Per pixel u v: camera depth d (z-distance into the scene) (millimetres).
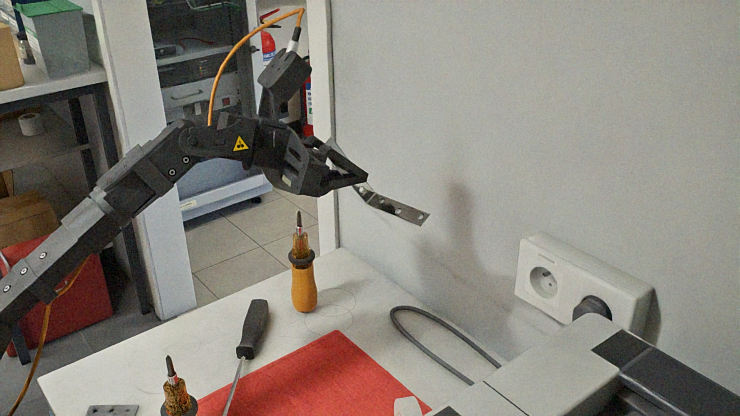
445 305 1015
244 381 869
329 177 757
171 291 2310
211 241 2783
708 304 668
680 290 688
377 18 930
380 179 1046
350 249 1186
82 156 2324
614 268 738
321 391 852
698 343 691
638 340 594
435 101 890
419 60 889
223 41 2934
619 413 565
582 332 604
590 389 543
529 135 781
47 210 2396
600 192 728
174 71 2633
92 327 2309
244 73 2842
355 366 891
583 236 765
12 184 2563
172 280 2296
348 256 1123
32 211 2390
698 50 597
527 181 806
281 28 3442
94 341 2245
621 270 738
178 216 2215
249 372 885
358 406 829
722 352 672
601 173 719
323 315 987
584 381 551
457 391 852
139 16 1889
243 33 2769
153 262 2222
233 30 2733
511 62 768
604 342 592
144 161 642
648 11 622
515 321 902
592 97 698
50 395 853
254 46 2674
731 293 645
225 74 2783
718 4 571
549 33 715
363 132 1042
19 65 1808
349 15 977
